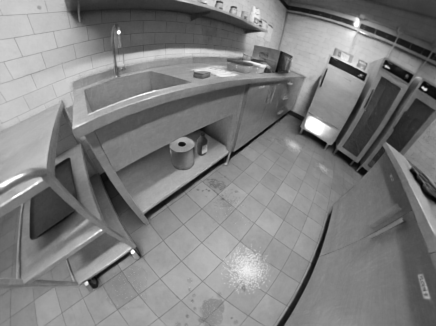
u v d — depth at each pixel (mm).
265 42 1843
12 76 235
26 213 305
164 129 638
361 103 1308
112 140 454
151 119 552
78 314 312
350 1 893
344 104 1456
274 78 1189
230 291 663
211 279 718
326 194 1333
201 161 1227
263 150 1771
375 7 717
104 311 390
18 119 335
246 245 920
